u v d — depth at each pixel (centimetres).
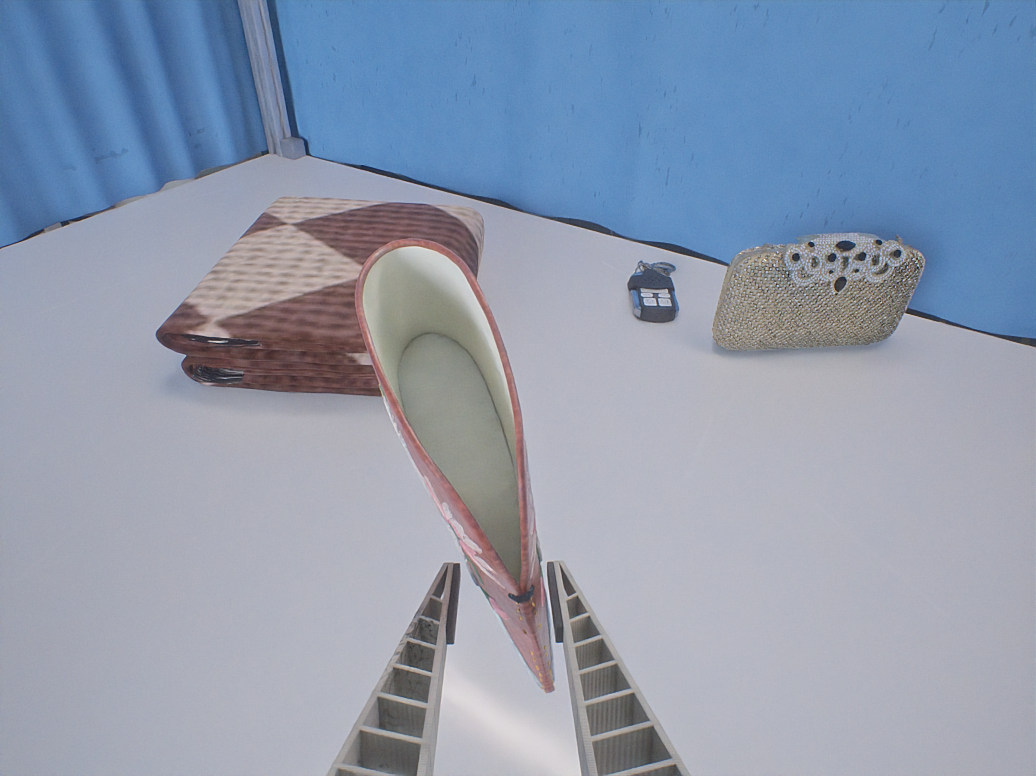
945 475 52.2
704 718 36.9
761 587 43.8
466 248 71.3
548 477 51.6
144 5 87.0
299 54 99.9
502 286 75.5
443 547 46.1
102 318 69.3
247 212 91.2
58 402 58.3
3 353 64.1
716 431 56.1
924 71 61.3
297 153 107.9
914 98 62.8
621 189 83.7
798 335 62.9
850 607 42.6
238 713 36.9
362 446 54.2
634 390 60.5
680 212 82.0
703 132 75.4
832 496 50.3
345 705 37.3
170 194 96.1
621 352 65.3
